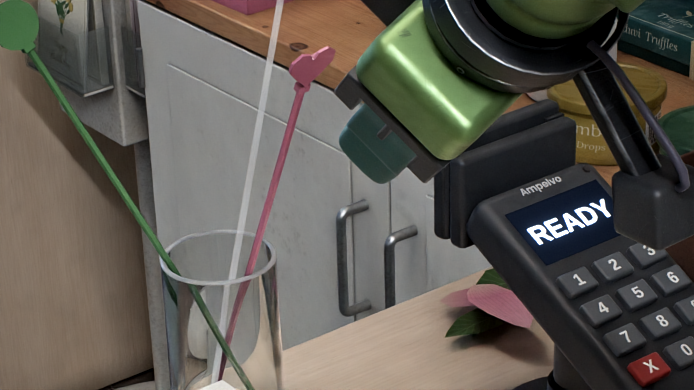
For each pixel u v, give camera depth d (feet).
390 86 2.271
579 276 3.275
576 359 3.256
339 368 3.750
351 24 6.395
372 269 6.294
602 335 3.226
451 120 2.242
